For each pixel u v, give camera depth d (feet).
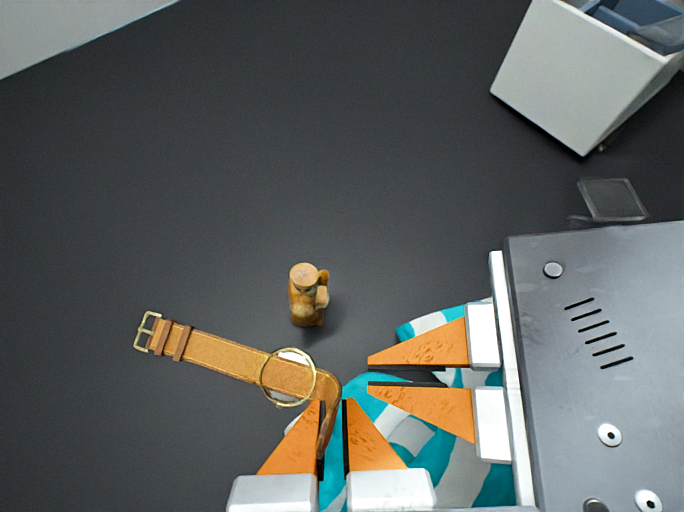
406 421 0.777
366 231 1.157
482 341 0.450
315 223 1.170
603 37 0.969
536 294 0.432
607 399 0.376
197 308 1.069
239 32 1.513
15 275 1.116
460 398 0.446
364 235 1.152
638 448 0.354
